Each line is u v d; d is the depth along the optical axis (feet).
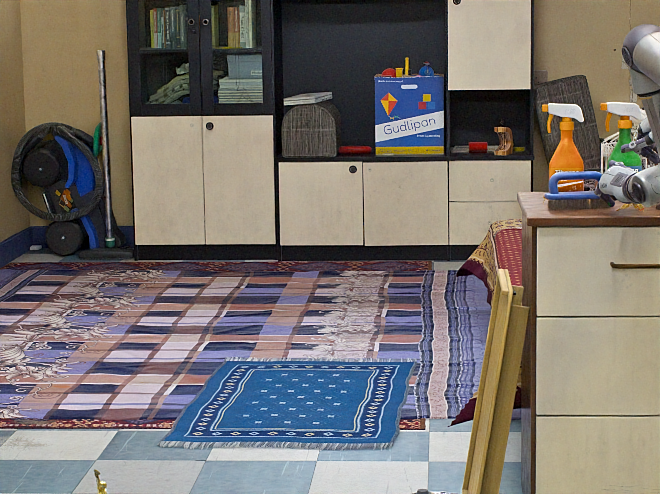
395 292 22.217
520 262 16.246
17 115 26.040
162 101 25.148
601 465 11.825
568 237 11.584
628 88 25.815
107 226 25.752
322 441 14.784
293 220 24.911
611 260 11.590
